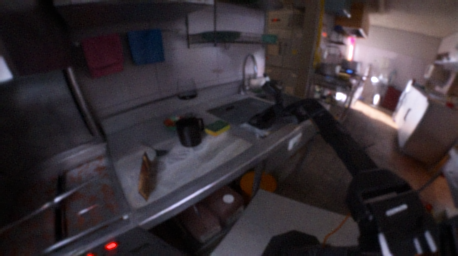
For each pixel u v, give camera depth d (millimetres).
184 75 845
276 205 566
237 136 670
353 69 2570
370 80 3517
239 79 1162
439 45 1783
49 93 367
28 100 311
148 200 374
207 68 927
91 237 246
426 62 2183
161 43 609
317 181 1409
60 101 413
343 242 394
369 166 181
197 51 820
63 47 272
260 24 1015
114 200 425
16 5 71
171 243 507
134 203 358
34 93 321
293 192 1309
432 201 934
